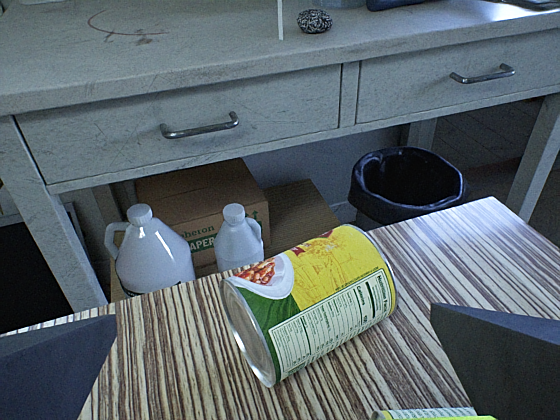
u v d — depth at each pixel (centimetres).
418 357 30.5
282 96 63.1
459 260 37.7
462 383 9.8
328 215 124.9
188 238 102.5
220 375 29.8
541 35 72.2
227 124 58.9
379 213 105.3
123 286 86.1
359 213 117.9
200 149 63.8
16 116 52.9
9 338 8.4
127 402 28.5
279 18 59.9
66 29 69.1
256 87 60.9
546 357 6.7
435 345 31.2
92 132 57.1
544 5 69.1
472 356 9.2
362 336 31.9
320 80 63.6
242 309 27.4
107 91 52.8
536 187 96.7
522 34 70.8
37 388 7.7
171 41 62.7
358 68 64.5
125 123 57.8
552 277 35.9
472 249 38.8
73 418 9.0
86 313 34.5
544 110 87.6
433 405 27.7
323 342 26.9
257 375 29.5
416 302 34.3
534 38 72.1
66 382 8.8
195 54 57.9
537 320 8.5
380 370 29.8
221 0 81.7
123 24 70.5
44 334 8.7
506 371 7.9
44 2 83.7
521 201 98.9
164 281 84.0
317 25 61.8
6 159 55.1
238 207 88.0
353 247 29.0
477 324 9.0
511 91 77.5
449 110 75.3
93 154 58.9
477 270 36.8
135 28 68.5
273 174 136.9
